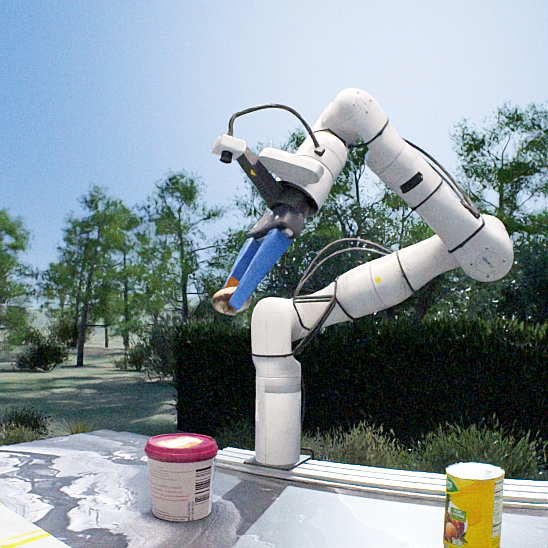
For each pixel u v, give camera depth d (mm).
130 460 922
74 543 514
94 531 557
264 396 867
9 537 504
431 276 791
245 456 926
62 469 820
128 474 824
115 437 1128
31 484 716
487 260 676
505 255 667
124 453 976
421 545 529
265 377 873
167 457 614
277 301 882
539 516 583
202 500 630
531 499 616
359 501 704
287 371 867
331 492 752
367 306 803
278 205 601
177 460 614
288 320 869
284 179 594
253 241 615
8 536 507
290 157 559
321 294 896
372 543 544
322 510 668
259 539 562
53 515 595
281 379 862
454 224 668
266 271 553
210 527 598
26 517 576
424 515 629
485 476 509
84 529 559
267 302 888
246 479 826
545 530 534
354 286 803
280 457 844
